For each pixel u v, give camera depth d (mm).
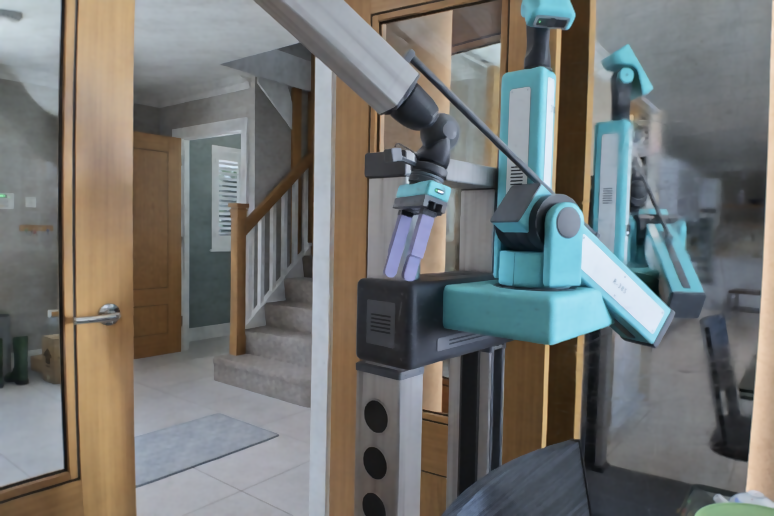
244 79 4586
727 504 774
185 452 2965
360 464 1158
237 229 4356
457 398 1416
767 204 1348
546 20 1213
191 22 3381
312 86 5015
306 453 3005
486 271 1362
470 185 1286
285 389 3883
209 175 5953
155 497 2469
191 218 5806
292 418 3550
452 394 1425
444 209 957
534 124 1256
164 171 5128
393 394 1095
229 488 2583
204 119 5025
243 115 4690
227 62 4313
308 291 4662
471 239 1387
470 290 1076
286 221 4816
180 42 3757
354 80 942
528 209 1053
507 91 1297
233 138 6174
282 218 4805
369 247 1140
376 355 1094
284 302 4715
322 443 1968
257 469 2795
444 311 1113
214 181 6007
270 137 4741
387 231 1107
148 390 4088
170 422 3433
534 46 1263
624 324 1202
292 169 4889
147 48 3890
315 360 1994
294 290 4767
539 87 1248
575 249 1048
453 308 1099
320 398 1984
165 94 5227
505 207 1107
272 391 3968
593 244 1121
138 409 3658
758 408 1370
